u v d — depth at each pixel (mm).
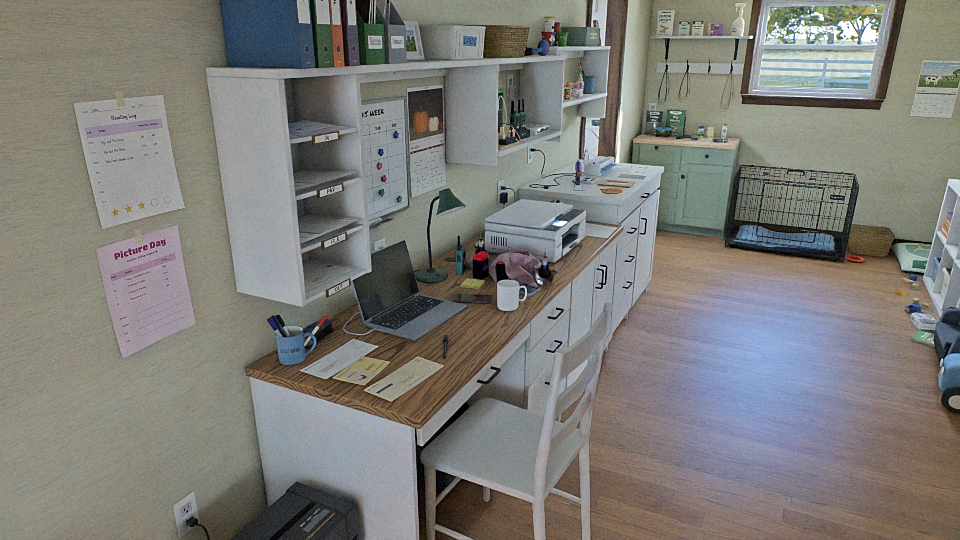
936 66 4935
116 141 1423
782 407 3064
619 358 3533
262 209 1660
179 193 1583
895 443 2792
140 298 1538
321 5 1563
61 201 1336
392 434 1699
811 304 4273
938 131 5059
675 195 5707
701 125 5848
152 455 1641
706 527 2304
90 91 1355
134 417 1575
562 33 3457
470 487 2506
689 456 2699
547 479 1871
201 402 1759
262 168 1614
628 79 5375
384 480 1771
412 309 2251
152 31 1460
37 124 1271
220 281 1753
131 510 1609
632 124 5750
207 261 1703
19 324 1299
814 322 3998
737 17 5448
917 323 3920
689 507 2403
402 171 2471
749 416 2989
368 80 2166
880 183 5348
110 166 1419
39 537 1406
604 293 3264
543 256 2768
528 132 3079
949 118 5001
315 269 1952
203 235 1678
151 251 1545
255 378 1872
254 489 2006
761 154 5694
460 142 2714
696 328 3908
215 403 1805
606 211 3382
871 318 4059
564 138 4141
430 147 2638
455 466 1927
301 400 1826
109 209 1431
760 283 4642
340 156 1868
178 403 1689
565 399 1752
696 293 4453
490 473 1896
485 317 2223
